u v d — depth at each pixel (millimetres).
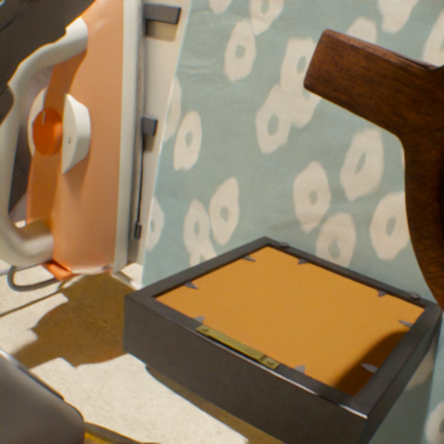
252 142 362
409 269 334
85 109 376
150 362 263
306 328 274
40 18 89
